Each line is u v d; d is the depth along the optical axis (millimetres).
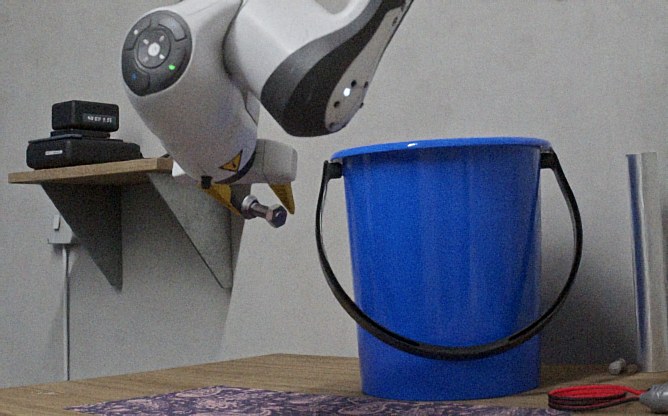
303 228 1674
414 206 1111
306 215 1674
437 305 1087
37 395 1188
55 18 2218
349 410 1034
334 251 1625
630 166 1216
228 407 1079
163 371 1428
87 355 1999
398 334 1075
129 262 1950
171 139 895
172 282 1863
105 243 1940
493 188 1109
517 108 1442
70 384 1291
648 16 1326
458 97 1511
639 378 1119
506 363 1083
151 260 1909
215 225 1753
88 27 2134
